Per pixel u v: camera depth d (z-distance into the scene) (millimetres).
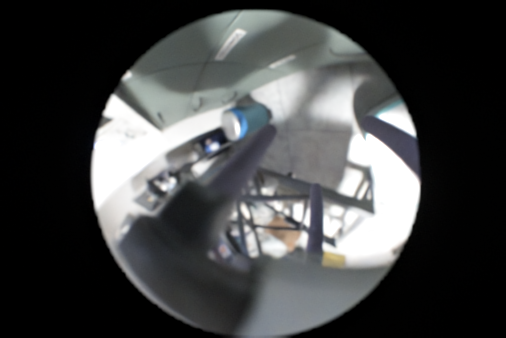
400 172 158
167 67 97
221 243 436
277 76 376
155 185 757
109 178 309
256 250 2721
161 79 119
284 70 306
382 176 232
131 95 90
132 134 299
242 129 658
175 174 688
